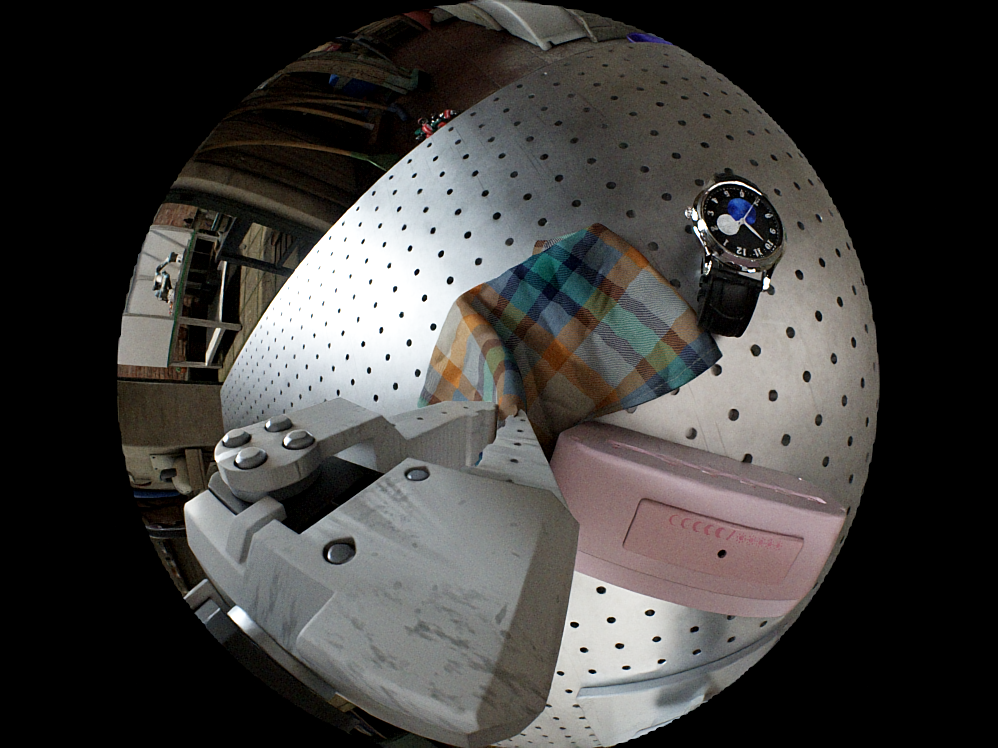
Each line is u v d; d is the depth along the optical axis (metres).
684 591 0.075
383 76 1.217
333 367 0.278
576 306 0.168
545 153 0.182
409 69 1.470
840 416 0.096
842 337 0.095
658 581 0.079
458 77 1.252
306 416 0.060
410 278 0.231
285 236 1.599
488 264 0.199
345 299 0.271
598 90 0.161
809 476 0.105
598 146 0.164
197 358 2.693
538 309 0.177
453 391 0.199
